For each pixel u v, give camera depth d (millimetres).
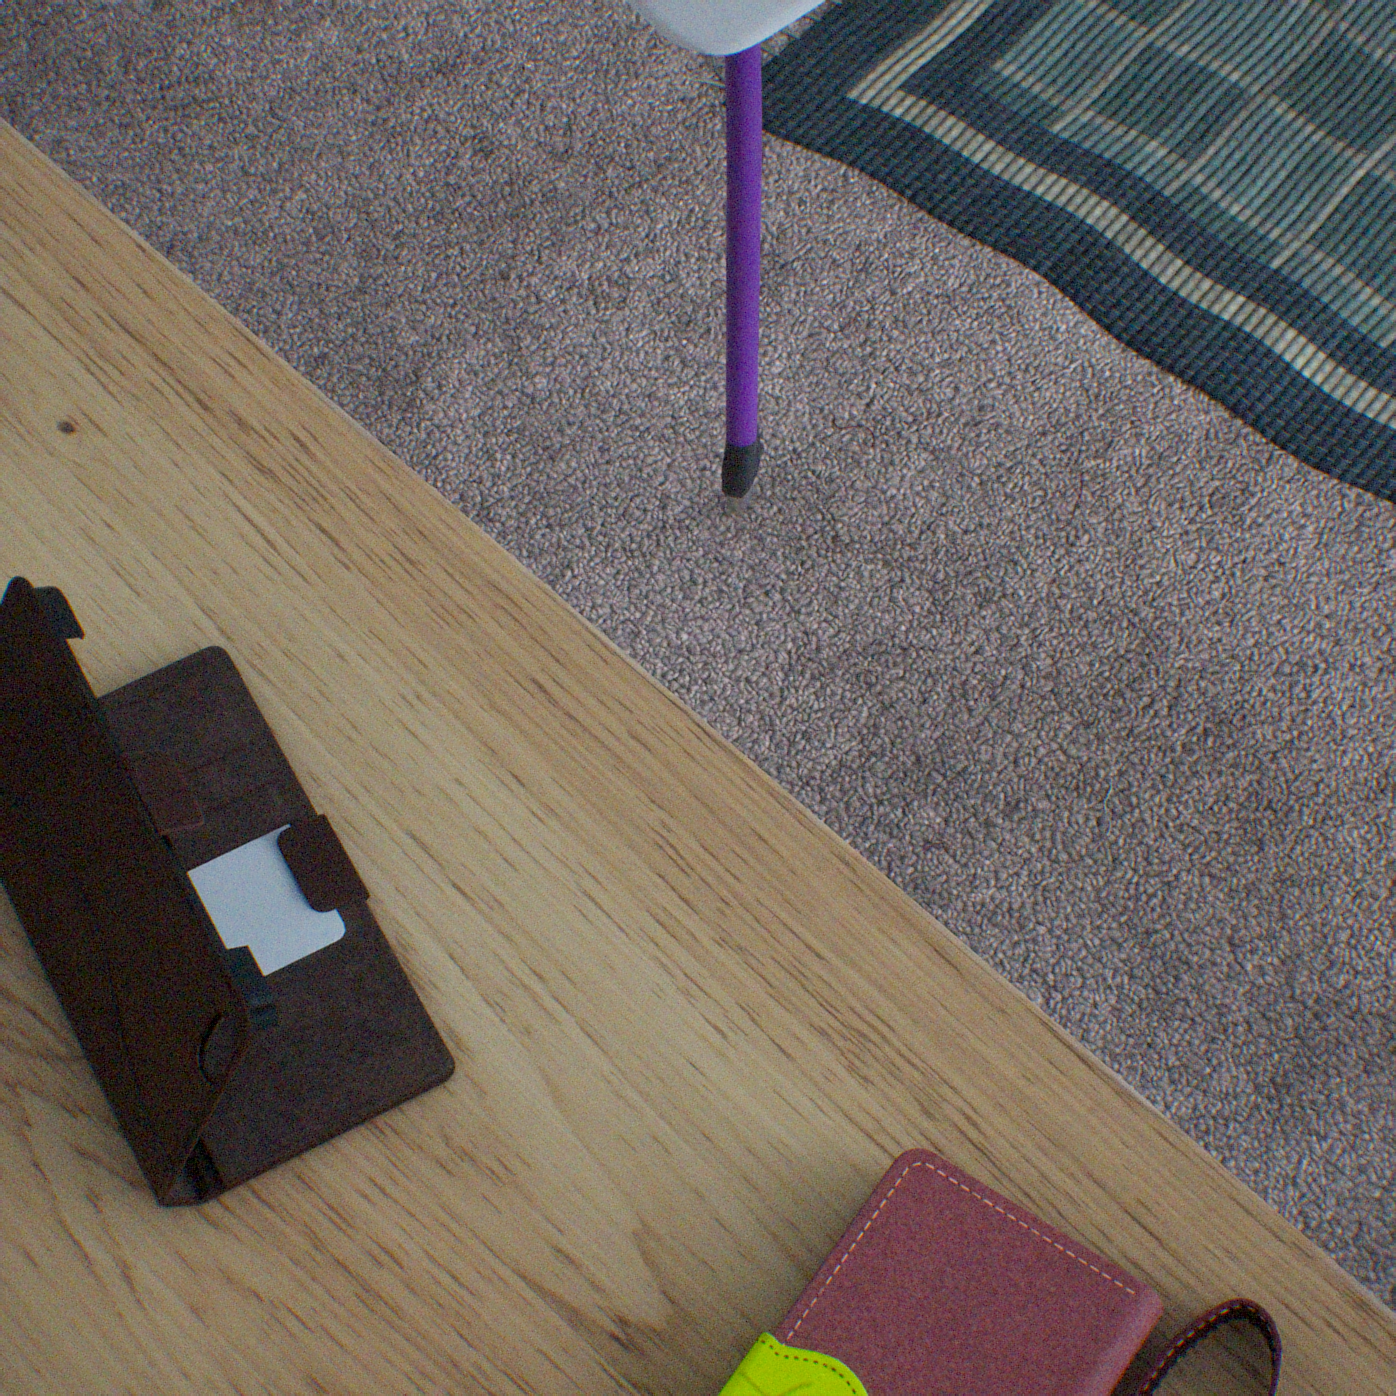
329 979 770
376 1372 721
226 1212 742
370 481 855
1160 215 2006
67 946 752
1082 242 1994
